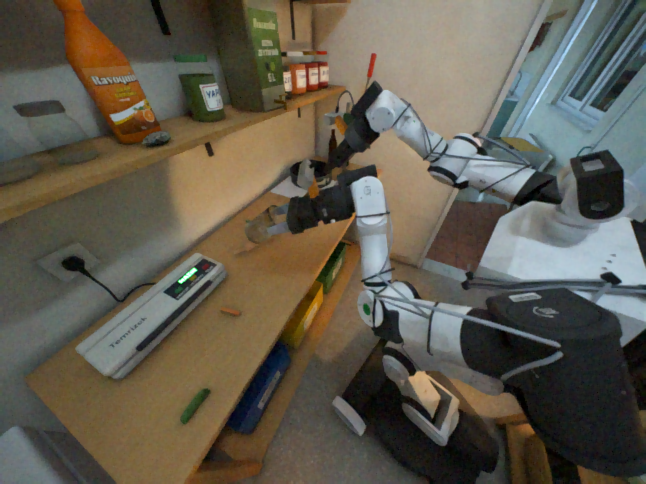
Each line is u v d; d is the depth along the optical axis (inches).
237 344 23.87
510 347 9.66
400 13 39.30
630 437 7.50
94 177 15.43
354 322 61.42
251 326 25.42
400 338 15.59
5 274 18.60
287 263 32.76
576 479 34.53
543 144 91.89
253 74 26.64
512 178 20.31
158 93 24.84
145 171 26.07
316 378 50.95
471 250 84.05
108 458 17.08
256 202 44.93
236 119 26.70
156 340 22.93
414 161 54.86
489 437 33.75
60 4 14.20
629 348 10.28
